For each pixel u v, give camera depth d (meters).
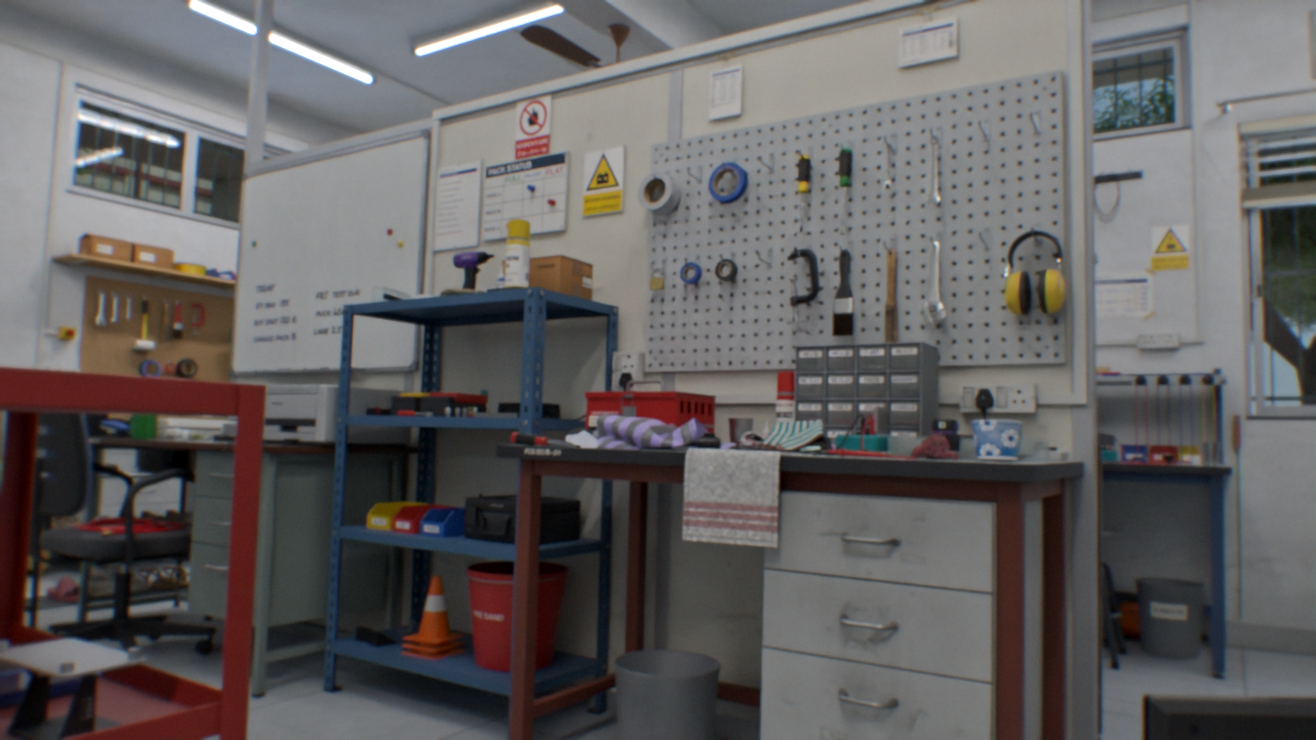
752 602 2.387
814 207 2.359
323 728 2.373
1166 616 3.451
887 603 1.616
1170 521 3.864
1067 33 2.058
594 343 2.747
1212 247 3.857
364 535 2.673
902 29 2.274
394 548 3.062
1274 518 3.658
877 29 2.321
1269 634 3.624
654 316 2.610
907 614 1.594
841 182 2.265
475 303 2.506
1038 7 2.102
